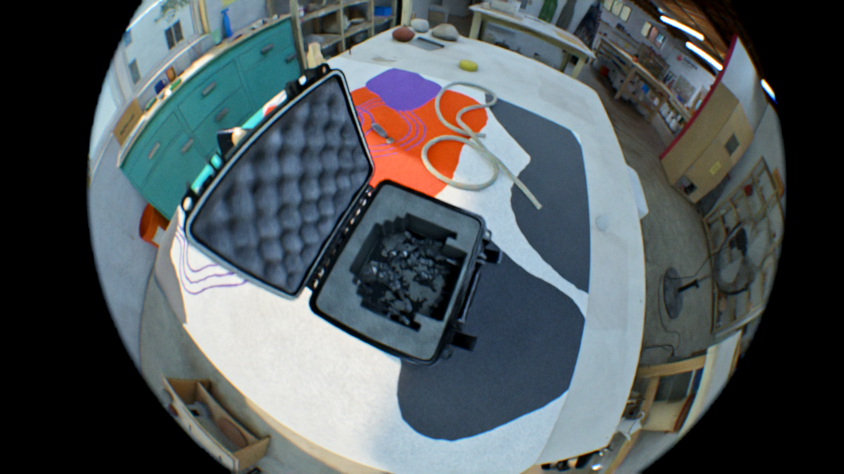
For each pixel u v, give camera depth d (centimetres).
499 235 38.7
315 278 23.5
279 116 15.0
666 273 118.6
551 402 21.1
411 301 29.3
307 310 26.7
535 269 35.6
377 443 15.4
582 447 12.3
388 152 46.2
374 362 24.3
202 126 78.2
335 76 20.2
